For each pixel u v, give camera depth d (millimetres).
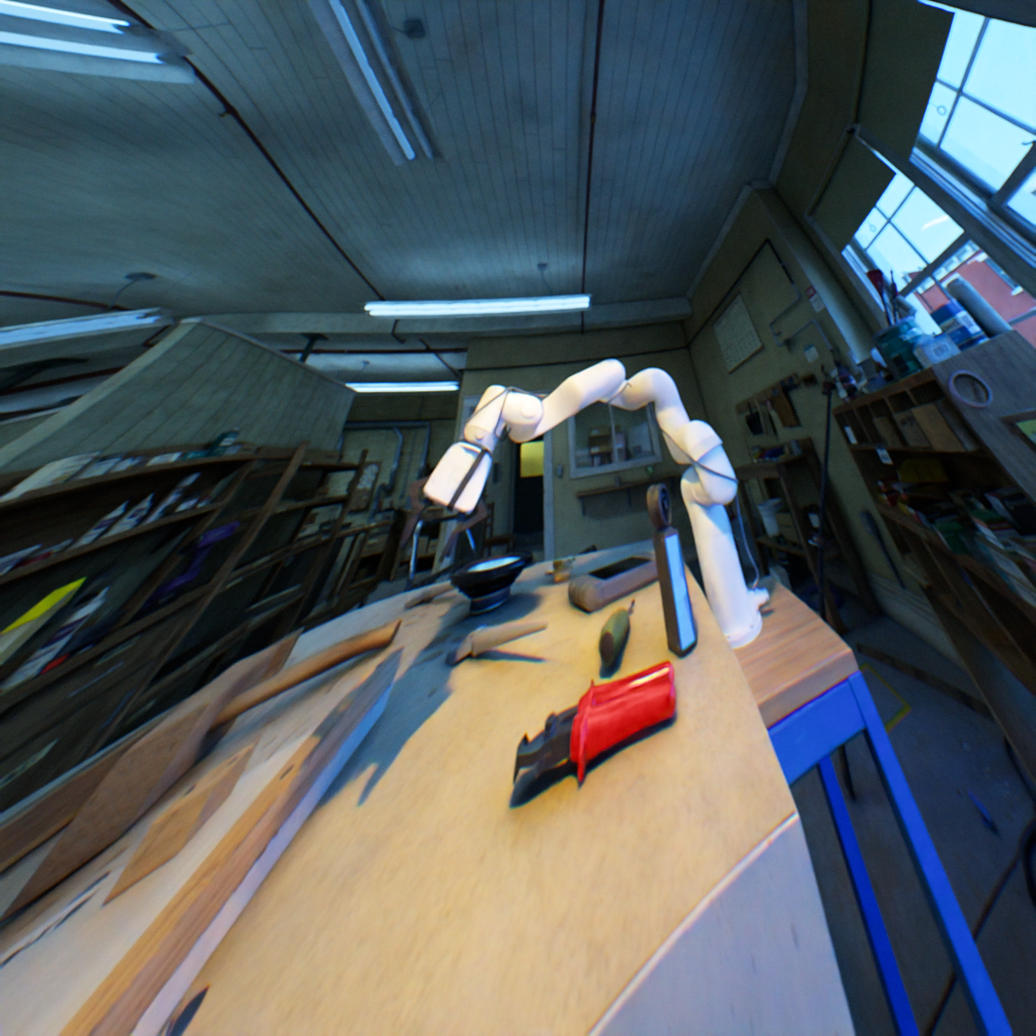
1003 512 627
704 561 548
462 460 497
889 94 1457
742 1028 189
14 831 510
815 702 375
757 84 2338
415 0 1533
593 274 3822
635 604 468
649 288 4355
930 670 1164
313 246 2646
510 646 428
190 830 353
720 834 215
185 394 1856
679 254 3855
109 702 1531
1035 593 546
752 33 2043
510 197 2692
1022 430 534
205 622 2080
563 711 290
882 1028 748
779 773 229
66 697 1442
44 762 1436
